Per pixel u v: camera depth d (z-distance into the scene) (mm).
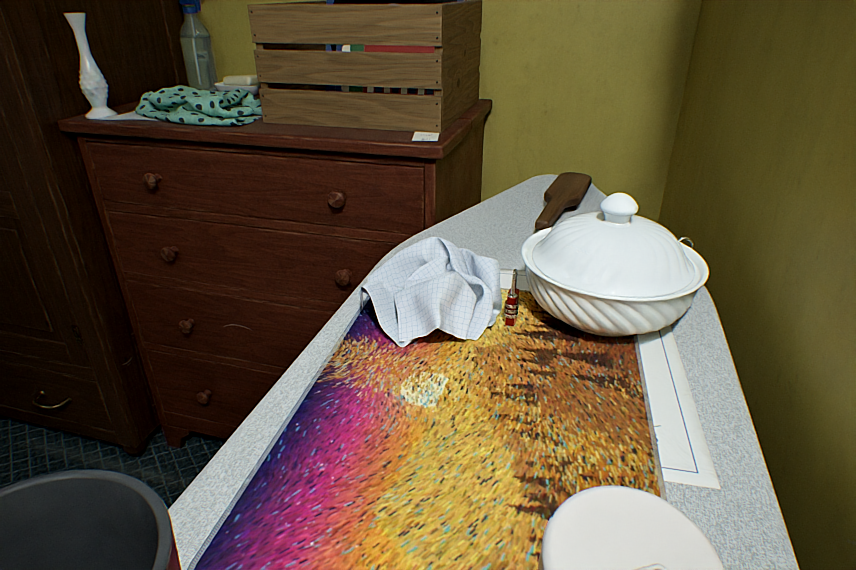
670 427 396
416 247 533
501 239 693
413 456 370
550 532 188
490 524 323
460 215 767
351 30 983
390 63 990
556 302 472
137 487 197
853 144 395
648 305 442
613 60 1230
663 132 1266
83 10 1184
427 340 491
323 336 503
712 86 916
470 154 1248
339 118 1064
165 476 1479
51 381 1461
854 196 383
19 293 1340
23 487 198
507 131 1365
